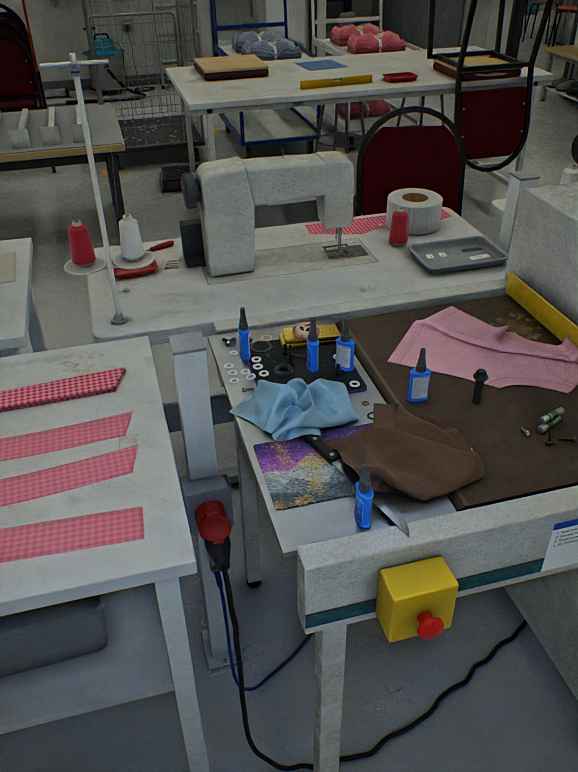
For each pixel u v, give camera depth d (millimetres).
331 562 982
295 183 1871
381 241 2139
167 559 1084
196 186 1828
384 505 1068
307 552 997
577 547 1115
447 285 1896
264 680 1767
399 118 4998
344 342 1346
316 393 1287
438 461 1138
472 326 1518
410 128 2755
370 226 2231
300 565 1001
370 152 2788
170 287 1914
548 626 1670
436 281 1917
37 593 1035
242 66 3829
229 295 1871
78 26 6853
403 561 1021
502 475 1138
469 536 1029
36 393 1431
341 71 3941
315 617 1038
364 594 1041
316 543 1011
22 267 1940
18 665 1527
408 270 1974
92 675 1540
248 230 1901
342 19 5608
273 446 1200
